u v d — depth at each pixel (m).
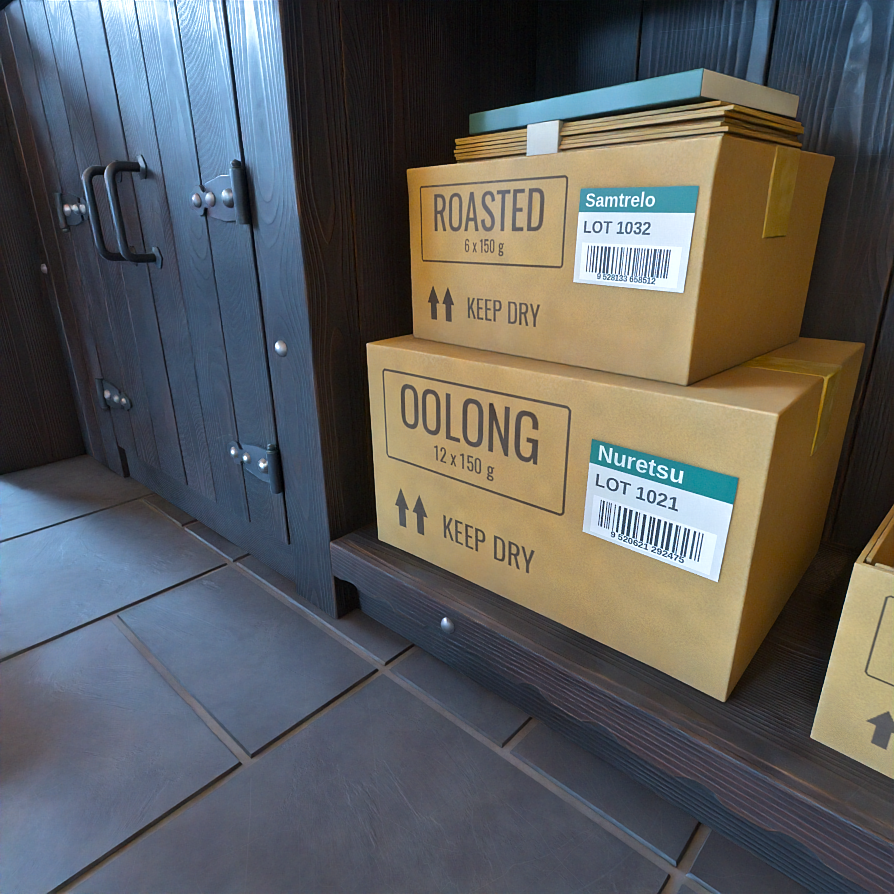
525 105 0.473
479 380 0.488
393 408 0.567
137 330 0.840
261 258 0.582
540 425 0.459
